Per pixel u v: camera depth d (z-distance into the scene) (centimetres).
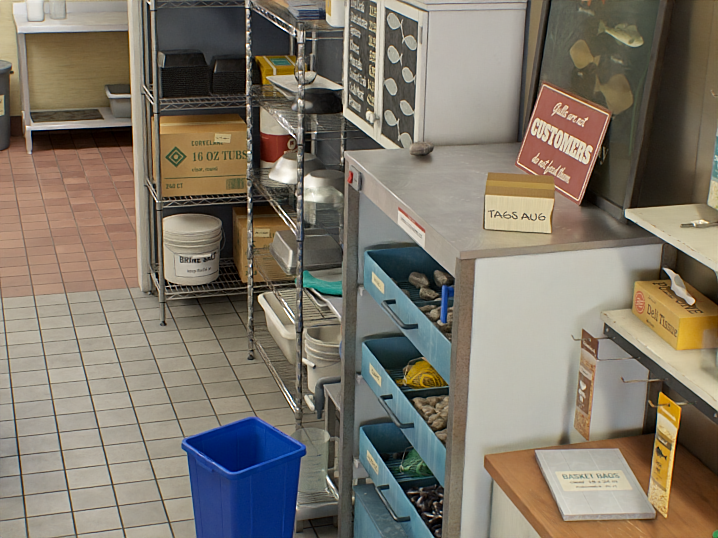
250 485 386.5
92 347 573.8
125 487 455.3
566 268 289.4
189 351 572.2
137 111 611.1
